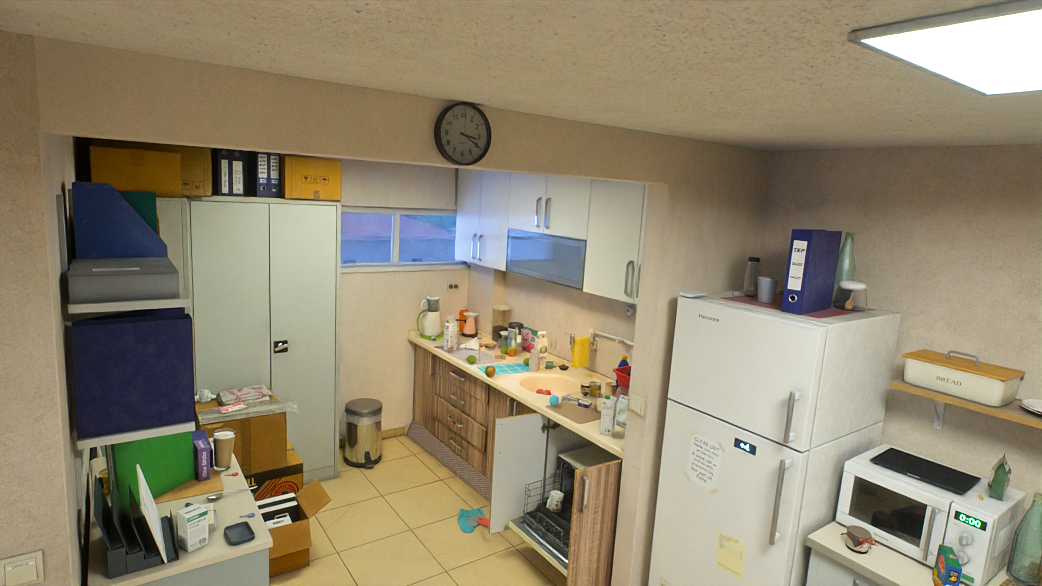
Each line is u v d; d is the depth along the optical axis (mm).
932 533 1958
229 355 3595
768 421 2156
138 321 1670
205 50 1285
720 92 1427
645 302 2595
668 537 2579
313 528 3519
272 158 3634
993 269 2137
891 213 2407
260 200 3550
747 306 2300
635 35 975
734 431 2278
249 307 3616
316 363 3920
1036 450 2060
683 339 2461
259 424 3307
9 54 1215
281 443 3400
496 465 3269
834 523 2231
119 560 1679
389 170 4468
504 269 4310
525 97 1667
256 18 1004
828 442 2172
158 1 937
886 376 2369
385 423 4809
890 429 2447
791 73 1184
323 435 4033
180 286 1836
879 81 1210
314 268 3807
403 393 4860
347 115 1636
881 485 2083
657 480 2746
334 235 3846
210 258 3445
